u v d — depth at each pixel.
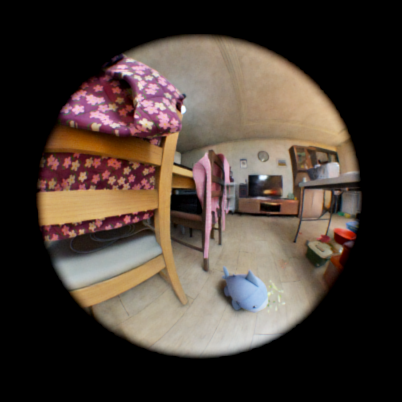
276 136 1.375
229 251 0.688
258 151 1.793
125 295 0.146
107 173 0.088
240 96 0.657
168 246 0.208
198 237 1.002
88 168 0.055
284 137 1.259
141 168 0.146
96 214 0.063
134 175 0.135
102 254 0.083
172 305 0.188
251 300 0.125
